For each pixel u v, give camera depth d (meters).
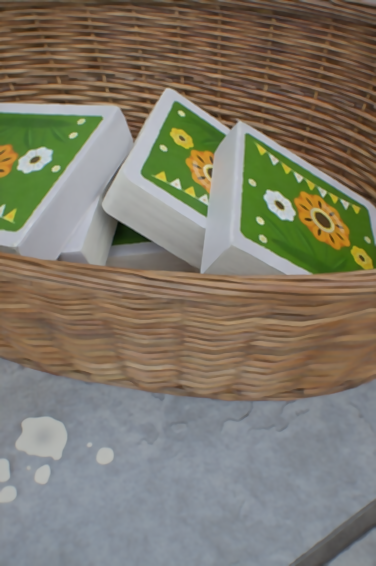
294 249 0.406
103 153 0.450
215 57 0.565
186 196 0.440
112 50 0.577
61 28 0.565
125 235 0.501
